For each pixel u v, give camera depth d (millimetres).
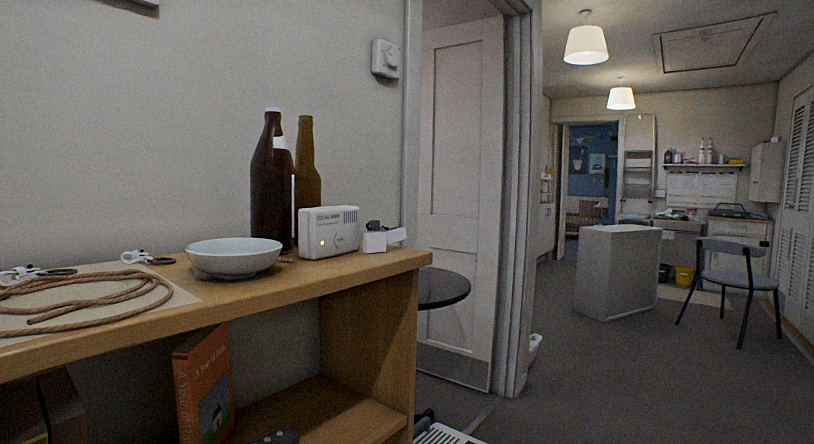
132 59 510
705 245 2732
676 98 4271
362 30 886
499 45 1839
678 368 2161
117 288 371
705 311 3161
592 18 2516
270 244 505
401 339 666
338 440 588
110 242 504
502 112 1853
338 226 589
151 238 550
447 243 2073
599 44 2313
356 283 504
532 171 1827
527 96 1809
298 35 743
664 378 2050
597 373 2146
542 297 3692
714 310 3184
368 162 935
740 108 3887
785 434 1600
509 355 1920
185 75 574
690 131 4200
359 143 906
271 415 644
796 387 1974
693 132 4181
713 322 2898
